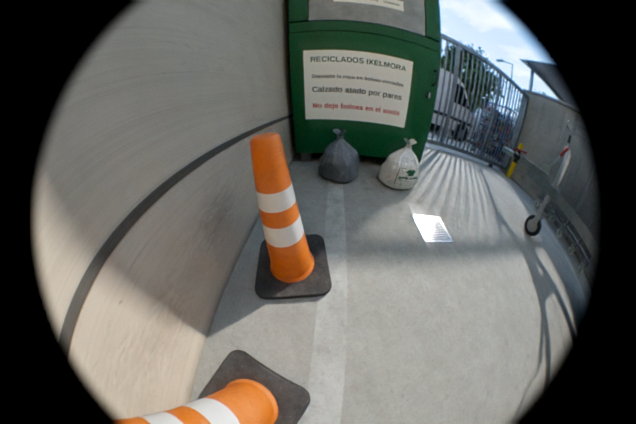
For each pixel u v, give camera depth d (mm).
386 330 373
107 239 106
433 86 684
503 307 296
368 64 697
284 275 479
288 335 377
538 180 401
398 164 859
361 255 593
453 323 337
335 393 245
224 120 401
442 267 514
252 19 278
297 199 885
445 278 475
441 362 252
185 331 260
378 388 242
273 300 461
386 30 476
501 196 1015
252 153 256
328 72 778
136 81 85
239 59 350
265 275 509
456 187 1054
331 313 430
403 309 416
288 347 350
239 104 455
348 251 610
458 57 882
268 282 489
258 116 621
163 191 236
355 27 504
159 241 231
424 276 497
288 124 1101
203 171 361
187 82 207
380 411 186
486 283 408
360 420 173
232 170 505
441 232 661
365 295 469
